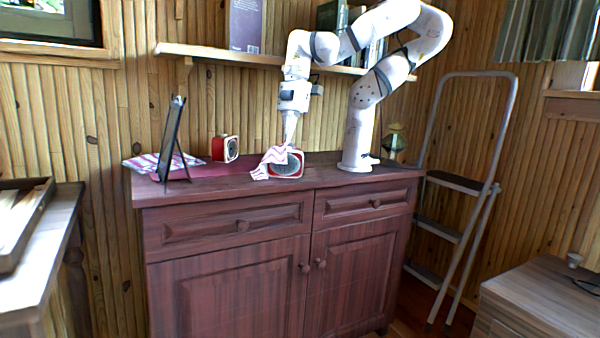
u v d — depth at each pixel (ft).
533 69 4.226
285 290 3.275
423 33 3.060
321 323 3.696
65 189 2.848
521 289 3.121
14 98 2.773
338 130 4.718
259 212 2.858
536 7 3.802
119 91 3.163
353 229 3.521
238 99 3.816
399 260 4.124
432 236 5.895
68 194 2.732
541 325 2.712
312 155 4.243
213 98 3.661
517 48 3.990
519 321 2.911
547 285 3.220
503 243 4.745
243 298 3.001
